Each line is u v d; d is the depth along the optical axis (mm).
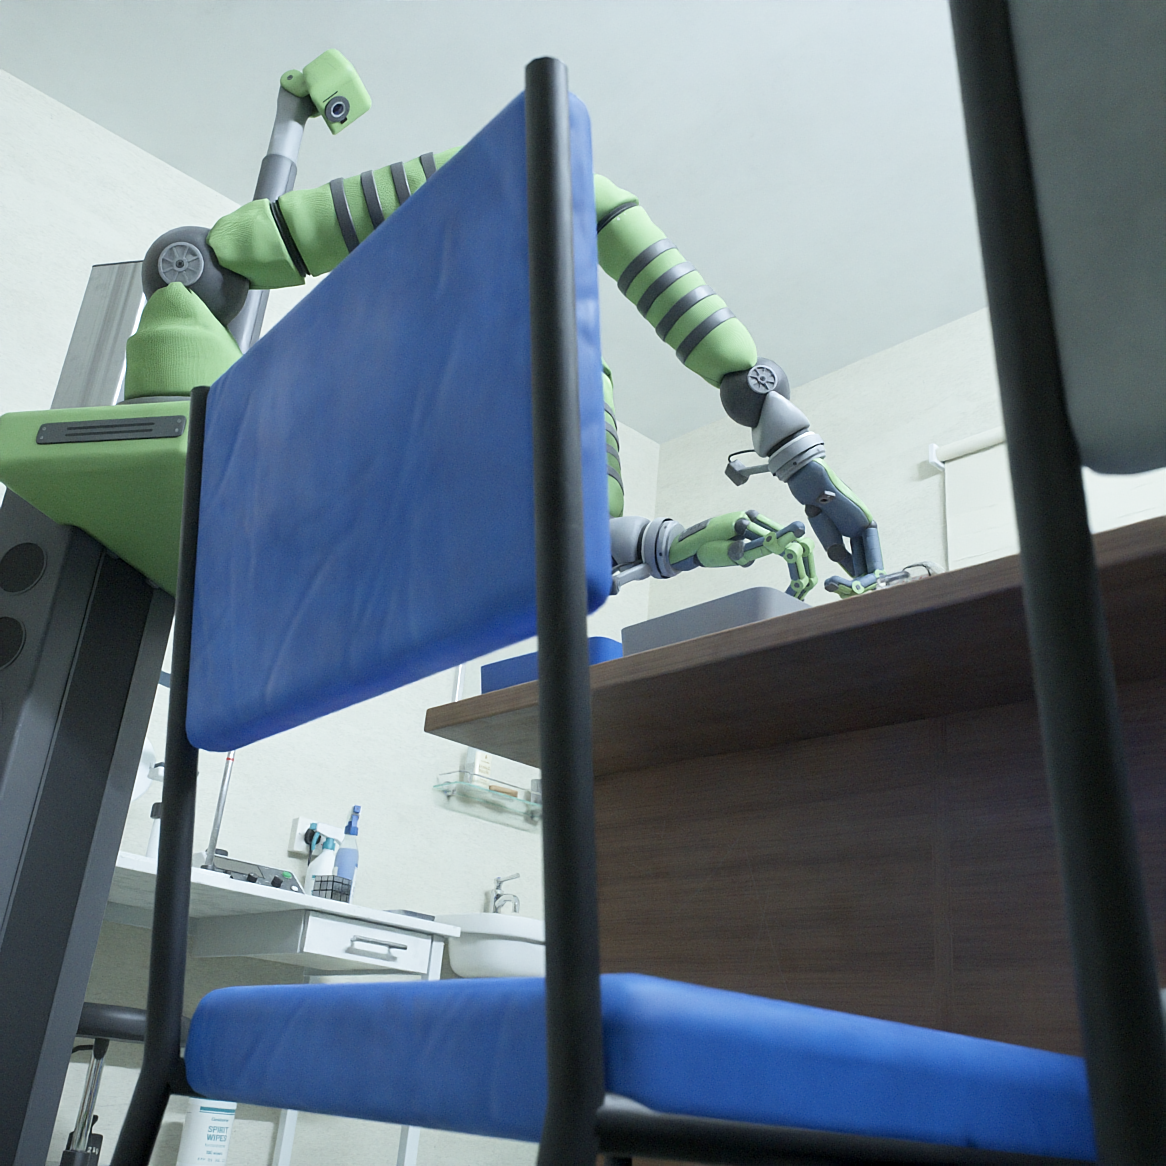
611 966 1217
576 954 466
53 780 1457
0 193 3151
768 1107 500
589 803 488
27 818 1414
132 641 1608
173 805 813
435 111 3222
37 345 3121
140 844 2994
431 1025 569
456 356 616
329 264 1444
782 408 1355
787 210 3435
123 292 1669
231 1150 2966
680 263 1397
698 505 4404
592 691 1068
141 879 2475
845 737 1101
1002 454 3487
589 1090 452
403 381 657
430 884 3525
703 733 1148
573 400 541
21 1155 1393
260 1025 705
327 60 1844
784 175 3312
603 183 1415
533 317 555
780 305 3830
